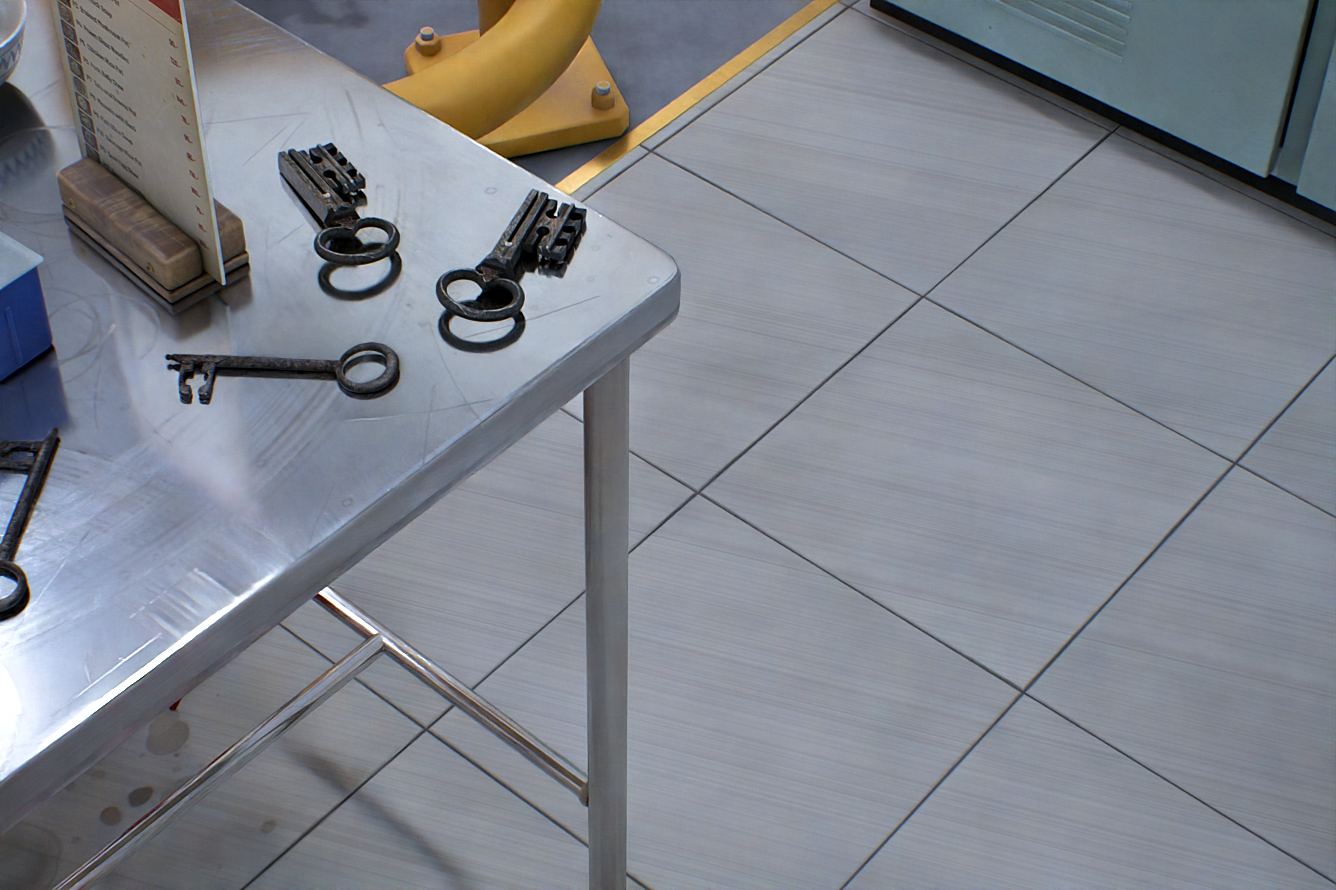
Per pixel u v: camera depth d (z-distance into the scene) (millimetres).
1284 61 2538
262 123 1545
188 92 1320
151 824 1808
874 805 2094
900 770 2122
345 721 2149
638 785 2104
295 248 1454
